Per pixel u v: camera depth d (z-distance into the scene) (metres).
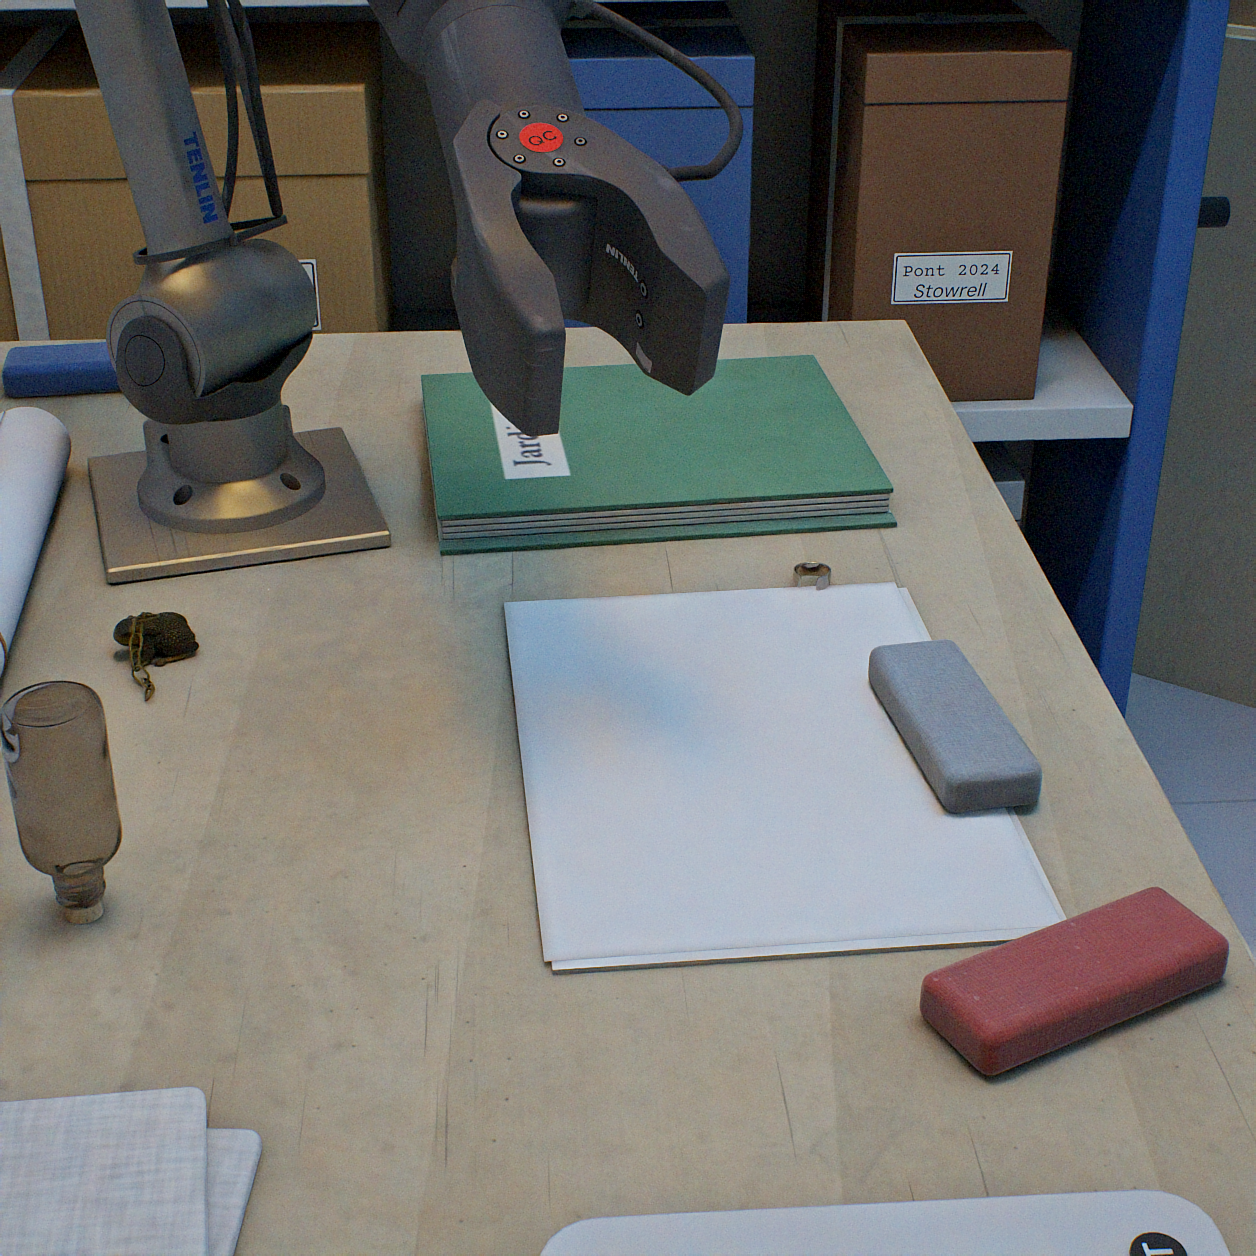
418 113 1.620
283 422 1.105
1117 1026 0.734
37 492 1.063
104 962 0.767
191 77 1.403
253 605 1.024
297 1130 0.686
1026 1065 0.716
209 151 1.386
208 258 1.035
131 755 0.898
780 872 0.815
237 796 0.869
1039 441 1.790
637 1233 0.621
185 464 1.084
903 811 0.854
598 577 1.052
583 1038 0.729
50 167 1.384
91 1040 0.728
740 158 1.415
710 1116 0.693
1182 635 2.657
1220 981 0.757
